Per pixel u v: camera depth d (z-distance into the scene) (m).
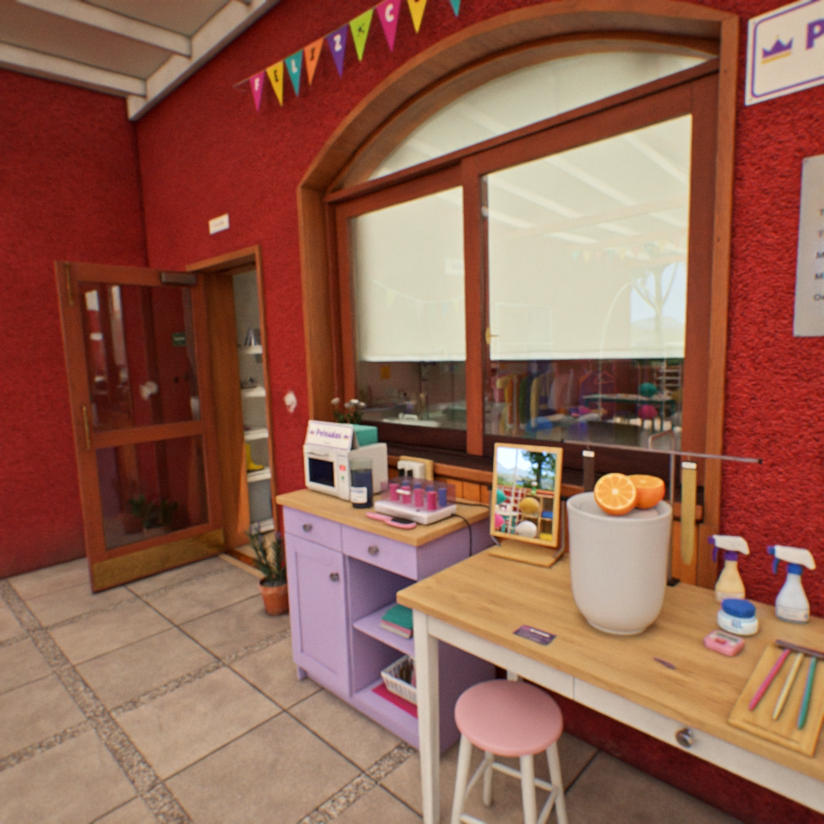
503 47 2.054
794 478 1.474
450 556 1.942
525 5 1.855
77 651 2.760
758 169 1.452
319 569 2.228
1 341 3.621
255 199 3.127
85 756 2.028
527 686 1.640
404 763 1.944
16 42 3.255
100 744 2.089
